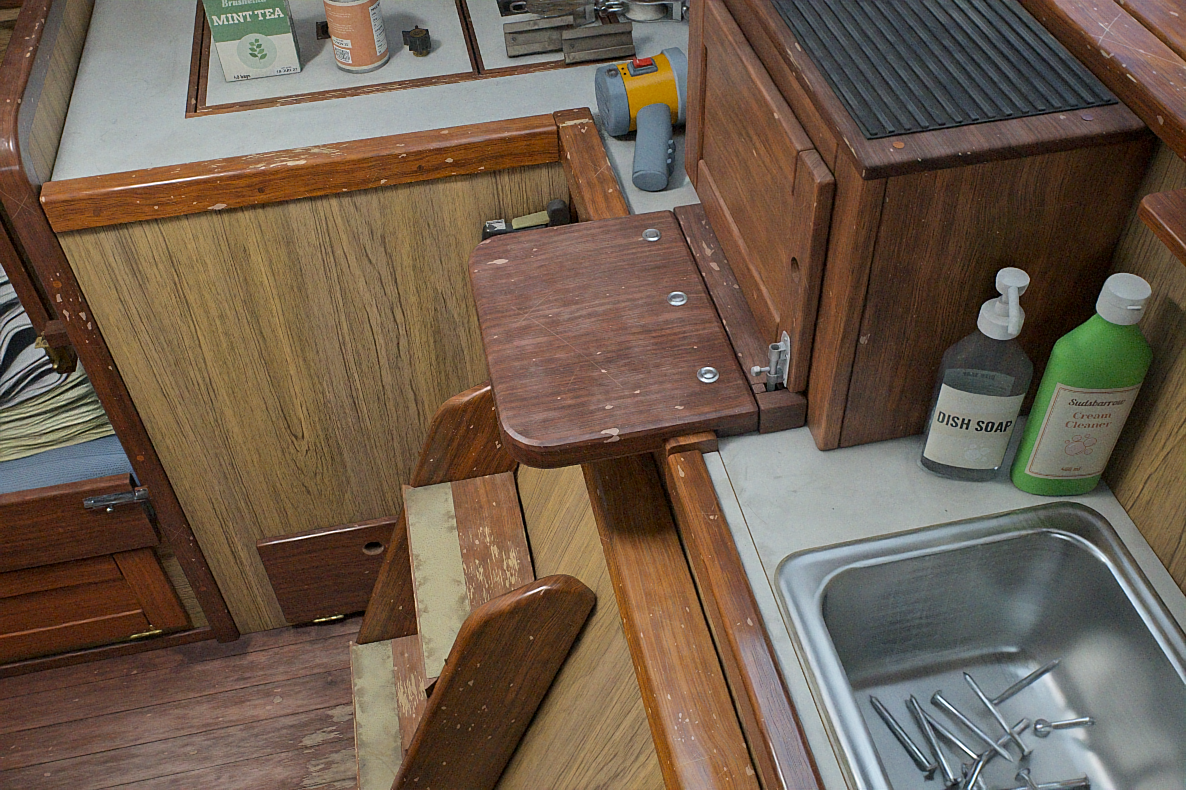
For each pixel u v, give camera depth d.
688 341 1.110
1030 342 0.998
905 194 0.849
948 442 0.986
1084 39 0.909
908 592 0.987
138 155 1.445
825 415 1.012
